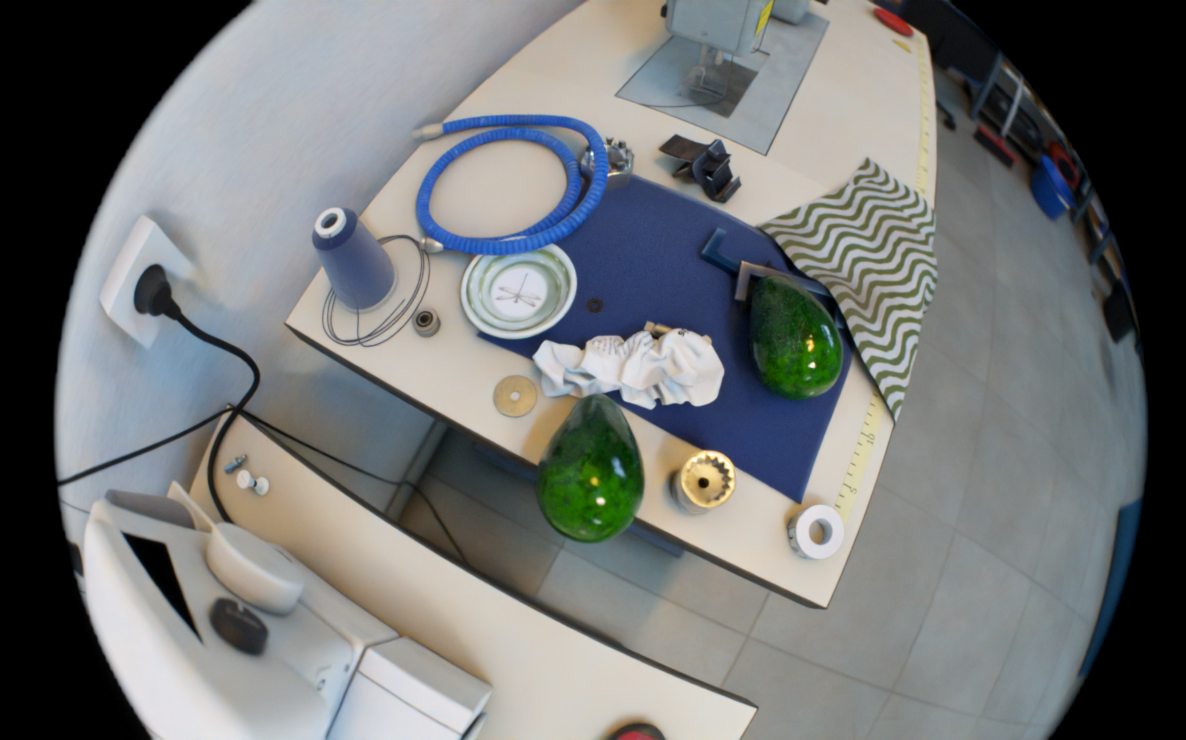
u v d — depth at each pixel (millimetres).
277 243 463
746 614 1136
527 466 460
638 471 373
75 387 220
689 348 439
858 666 1103
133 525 184
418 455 1129
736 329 471
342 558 412
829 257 496
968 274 1400
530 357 459
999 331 1353
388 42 420
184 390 411
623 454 367
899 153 552
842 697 1083
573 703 391
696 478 410
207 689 128
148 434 368
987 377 1308
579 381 436
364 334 463
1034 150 1515
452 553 1153
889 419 457
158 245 256
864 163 538
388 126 526
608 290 477
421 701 301
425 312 454
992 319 1362
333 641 280
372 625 362
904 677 1091
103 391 276
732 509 434
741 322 473
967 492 1217
